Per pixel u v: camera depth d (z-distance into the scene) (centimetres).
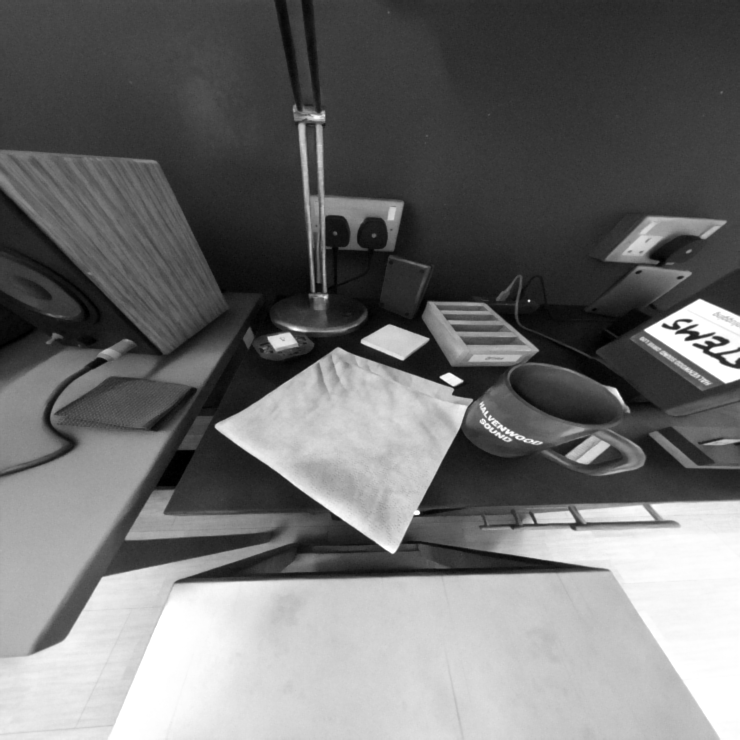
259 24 24.6
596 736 15.0
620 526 35.0
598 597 20.1
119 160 22.3
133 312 26.3
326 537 72.3
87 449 21.9
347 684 16.0
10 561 15.7
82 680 50.5
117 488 19.5
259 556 36.6
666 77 28.2
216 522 73.8
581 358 36.1
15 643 13.1
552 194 38.0
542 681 16.5
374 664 16.7
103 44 25.3
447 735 14.8
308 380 28.2
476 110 30.1
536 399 23.0
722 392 12.7
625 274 42.3
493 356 31.2
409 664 16.8
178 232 29.8
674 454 23.4
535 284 52.3
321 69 27.1
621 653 17.7
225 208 38.5
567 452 23.3
